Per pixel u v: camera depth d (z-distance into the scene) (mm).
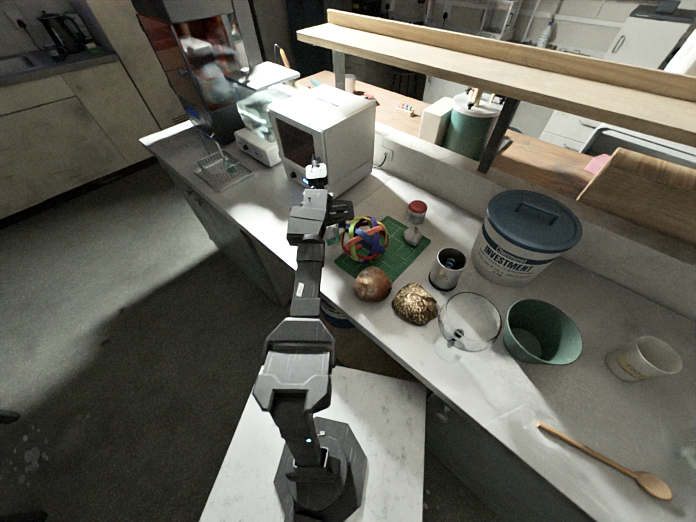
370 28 827
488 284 742
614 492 471
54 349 1538
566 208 666
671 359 536
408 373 1405
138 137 2459
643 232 686
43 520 1090
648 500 464
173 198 2378
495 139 765
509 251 639
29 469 1199
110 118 2251
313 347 1534
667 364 540
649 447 511
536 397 566
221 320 1643
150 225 2167
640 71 522
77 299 1742
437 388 579
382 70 3034
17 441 1264
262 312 1675
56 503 1127
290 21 3290
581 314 684
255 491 596
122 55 2121
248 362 1484
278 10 3295
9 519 987
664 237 674
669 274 657
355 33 828
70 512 1110
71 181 2273
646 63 1708
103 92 2140
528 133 2700
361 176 1019
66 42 2025
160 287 1796
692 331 654
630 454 504
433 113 1023
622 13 1883
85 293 1770
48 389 1405
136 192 2435
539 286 737
